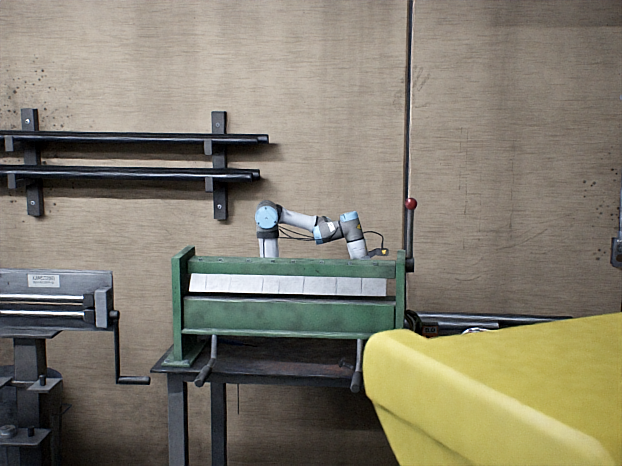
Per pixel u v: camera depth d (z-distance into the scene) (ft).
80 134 11.486
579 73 11.157
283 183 11.792
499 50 11.202
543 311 11.748
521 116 11.321
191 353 9.374
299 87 11.539
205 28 11.527
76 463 12.842
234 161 11.805
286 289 9.034
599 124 11.244
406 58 11.343
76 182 12.082
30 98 11.934
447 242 11.711
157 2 11.530
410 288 11.875
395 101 11.446
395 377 5.476
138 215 12.078
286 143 11.690
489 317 10.510
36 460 9.915
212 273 9.191
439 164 11.535
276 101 11.603
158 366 9.078
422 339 5.541
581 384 4.726
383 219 11.742
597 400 4.495
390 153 11.574
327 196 11.763
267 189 11.829
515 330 5.734
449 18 11.193
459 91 11.342
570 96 11.217
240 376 9.034
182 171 11.419
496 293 11.768
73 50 11.757
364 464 12.399
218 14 11.477
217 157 11.652
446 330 10.308
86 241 12.221
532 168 11.424
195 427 12.558
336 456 12.420
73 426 12.743
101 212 12.123
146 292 12.268
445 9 11.179
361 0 11.262
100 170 11.515
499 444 4.572
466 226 11.646
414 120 11.465
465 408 4.819
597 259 11.549
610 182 11.359
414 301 11.902
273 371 8.921
